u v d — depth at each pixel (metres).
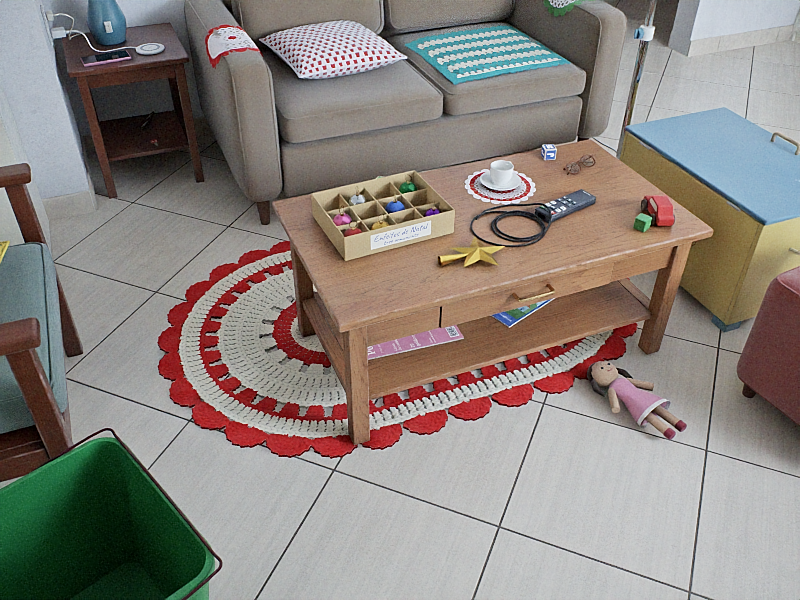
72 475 1.307
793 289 1.767
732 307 2.175
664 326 2.091
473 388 2.031
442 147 2.725
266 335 2.207
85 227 2.656
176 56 2.599
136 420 1.940
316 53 2.522
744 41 4.124
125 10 2.830
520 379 2.060
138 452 1.857
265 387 2.027
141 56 2.596
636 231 1.863
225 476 1.801
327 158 2.566
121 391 2.022
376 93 2.538
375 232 1.741
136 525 1.396
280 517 1.711
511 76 2.693
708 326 2.259
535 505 1.744
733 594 1.572
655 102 3.554
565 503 1.749
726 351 2.171
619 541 1.670
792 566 1.625
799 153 2.289
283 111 2.454
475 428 1.929
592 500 1.756
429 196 1.919
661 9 4.670
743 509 1.740
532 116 2.802
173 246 2.567
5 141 2.195
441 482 1.793
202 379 2.059
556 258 1.768
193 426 1.926
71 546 1.365
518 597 1.562
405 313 1.624
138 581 1.441
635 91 2.639
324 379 2.053
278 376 2.061
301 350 2.145
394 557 1.633
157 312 2.287
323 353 2.136
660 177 2.333
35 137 2.512
